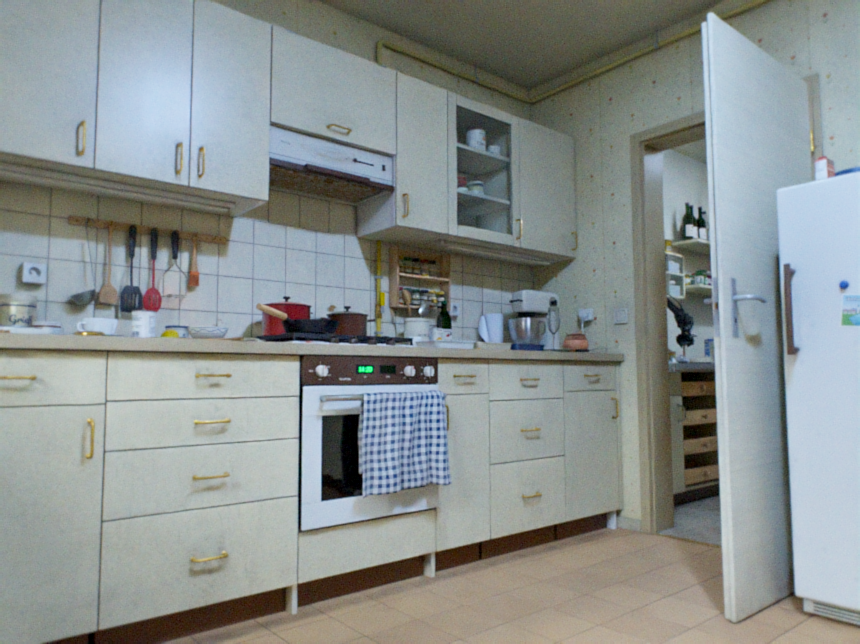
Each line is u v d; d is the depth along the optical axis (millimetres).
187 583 1896
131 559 1803
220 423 1990
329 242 2960
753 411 2184
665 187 4927
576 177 3655
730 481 2049
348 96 2690
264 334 2537
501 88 3739
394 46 3246
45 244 2225
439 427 2416
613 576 2515
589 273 3554
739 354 2144
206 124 2289
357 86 2723
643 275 3288
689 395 3950
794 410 2117
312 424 2171
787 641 1893
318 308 2901
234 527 1997
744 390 2151
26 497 1653
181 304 2511
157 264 2462
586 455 3147
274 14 2863
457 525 2584
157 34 2198
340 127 2614
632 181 3357
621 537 3123
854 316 1996
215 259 2609
